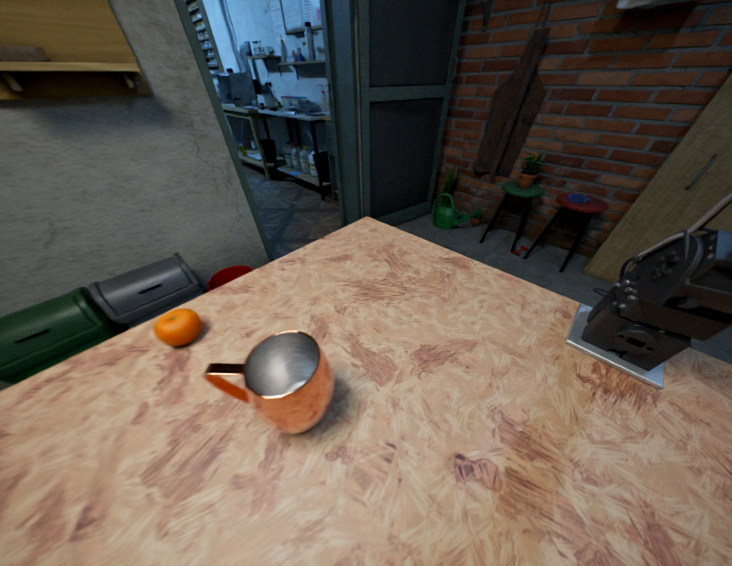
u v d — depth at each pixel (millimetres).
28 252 850
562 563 213
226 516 237
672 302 335
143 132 909
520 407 313
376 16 1274
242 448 281
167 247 1137
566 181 1738
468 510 239
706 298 252
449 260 562
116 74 794
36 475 263
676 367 353
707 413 305
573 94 1511
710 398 319
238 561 215
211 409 314
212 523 234
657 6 1177
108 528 232
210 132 1049
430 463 268
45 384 342
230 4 2930
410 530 229
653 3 1092
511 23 1552
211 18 3349
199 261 1268
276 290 488
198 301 466
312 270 538
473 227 2250
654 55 1248
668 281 265
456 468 265
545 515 236
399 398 323
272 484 256
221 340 396
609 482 254
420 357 369
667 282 266
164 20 821
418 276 518
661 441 282
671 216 1351
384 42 1419
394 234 657
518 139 1811
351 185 1846
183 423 301
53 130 769
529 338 394
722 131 1150
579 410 309
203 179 1111
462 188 2304
